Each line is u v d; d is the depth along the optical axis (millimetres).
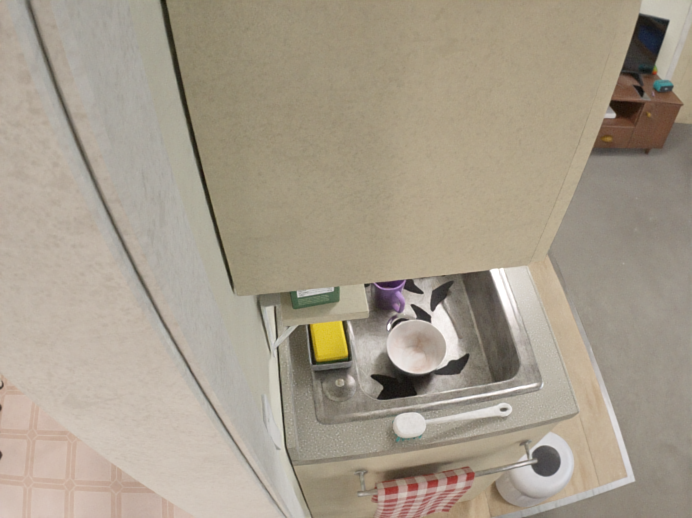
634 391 1938
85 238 168
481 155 378
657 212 2621
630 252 2428
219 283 411
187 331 241
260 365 658
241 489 484
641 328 2137
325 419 989
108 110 147
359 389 1032
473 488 1499
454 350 1277
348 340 1076
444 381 1224
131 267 194
